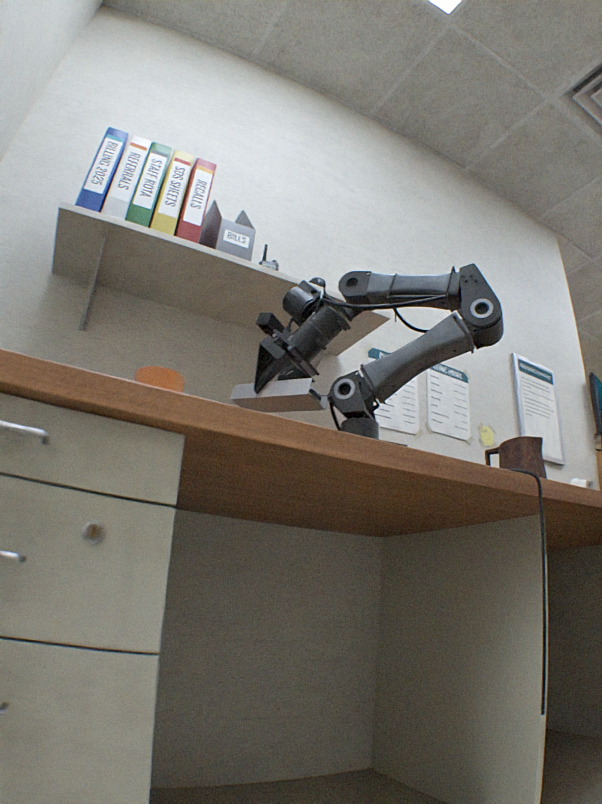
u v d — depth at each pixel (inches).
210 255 45.25
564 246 112.24
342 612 53.12
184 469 30.88
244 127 68.38
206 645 45.14
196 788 39.46
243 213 55.77
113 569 19.96
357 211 74.10
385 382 32.21
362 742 49.17
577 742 52.71
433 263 79.23
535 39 64.77
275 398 34.44
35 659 17.24
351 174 76.43
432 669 45.41
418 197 83.41
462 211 89.17
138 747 17.93
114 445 21.60
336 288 66.91
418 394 68.38
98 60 59.40
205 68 68.72
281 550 52.00
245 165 66.02
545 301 94.38
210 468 30.05
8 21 32.74
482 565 43.72
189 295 51.87
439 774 40.05
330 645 51.21
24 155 50.29
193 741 41.38
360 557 56.33
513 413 77.87
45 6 39.70
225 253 45.90
